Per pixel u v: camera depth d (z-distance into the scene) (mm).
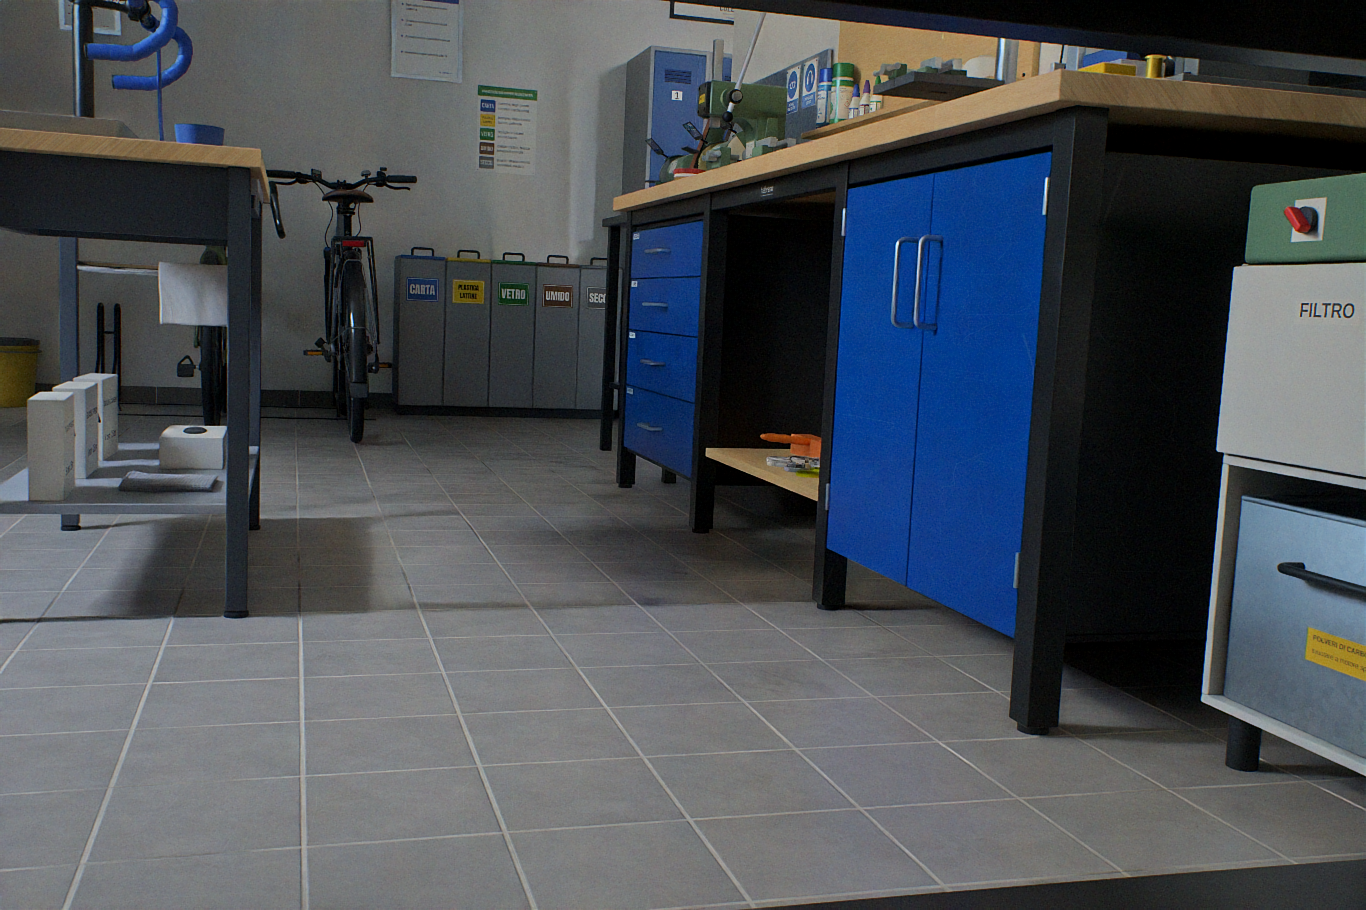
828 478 2531
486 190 6639
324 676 1977
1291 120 1818
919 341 2175
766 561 3043
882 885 1342
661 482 4327
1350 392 1523
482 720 1804
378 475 4183
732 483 3435
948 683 2095
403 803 1499
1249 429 1679
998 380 1931
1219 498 1945
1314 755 1830
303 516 3363
